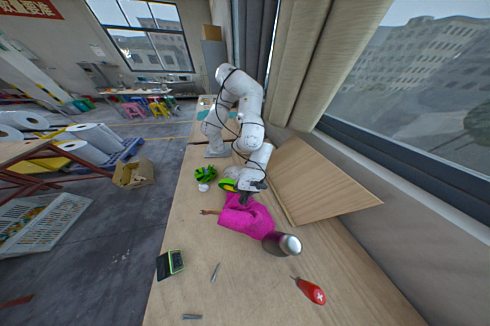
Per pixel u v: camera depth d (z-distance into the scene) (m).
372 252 0.408
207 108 1.737
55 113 3.316
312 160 0.470
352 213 0.449
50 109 3.218
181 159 1.850
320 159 0.444
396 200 0.319
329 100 0.361
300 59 0.318
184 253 0.391
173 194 1.347
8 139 1.186
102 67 3.849
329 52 0.281
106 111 3.570
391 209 0.333
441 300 0.278
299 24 0.280
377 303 0.318
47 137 1.394
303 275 0.357
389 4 0.211
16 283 0.779
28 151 0.817
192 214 0.495
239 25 0.663
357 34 0.244
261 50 0.672
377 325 0.291
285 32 0.326
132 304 0.724
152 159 1.831
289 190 0.526
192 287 0.332
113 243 0.966
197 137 1.027
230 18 1.684
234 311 0.301
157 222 1.103
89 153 1.405
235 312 0.300
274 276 0.354
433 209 0.264
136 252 0.924
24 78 2.662
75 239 0.981
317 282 0.346
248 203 0.507
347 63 0.283
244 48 0.720
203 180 0.627
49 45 3.290
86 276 0.813
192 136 1.039
